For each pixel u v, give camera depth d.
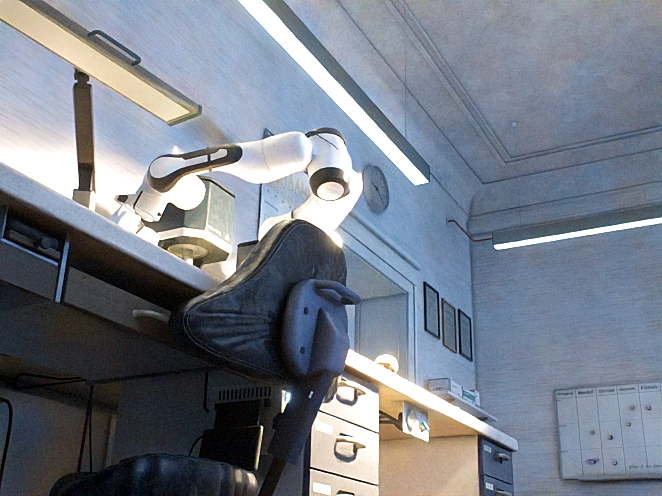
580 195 6.306
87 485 1.521
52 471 2.316
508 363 6.106
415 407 2.643
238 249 3.223
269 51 4.152
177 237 2.628
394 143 3.465
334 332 1.615
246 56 3.939
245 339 1.535
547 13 4.601
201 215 2.653
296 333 1.578
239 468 1.733
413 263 5.299
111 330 1.517
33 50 2.710
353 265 4.801
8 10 1.878
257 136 3.907
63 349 1.650
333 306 1.699
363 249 4.728
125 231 1.461
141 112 3.159
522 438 5.861
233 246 3.571
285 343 1.575
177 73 3.412
